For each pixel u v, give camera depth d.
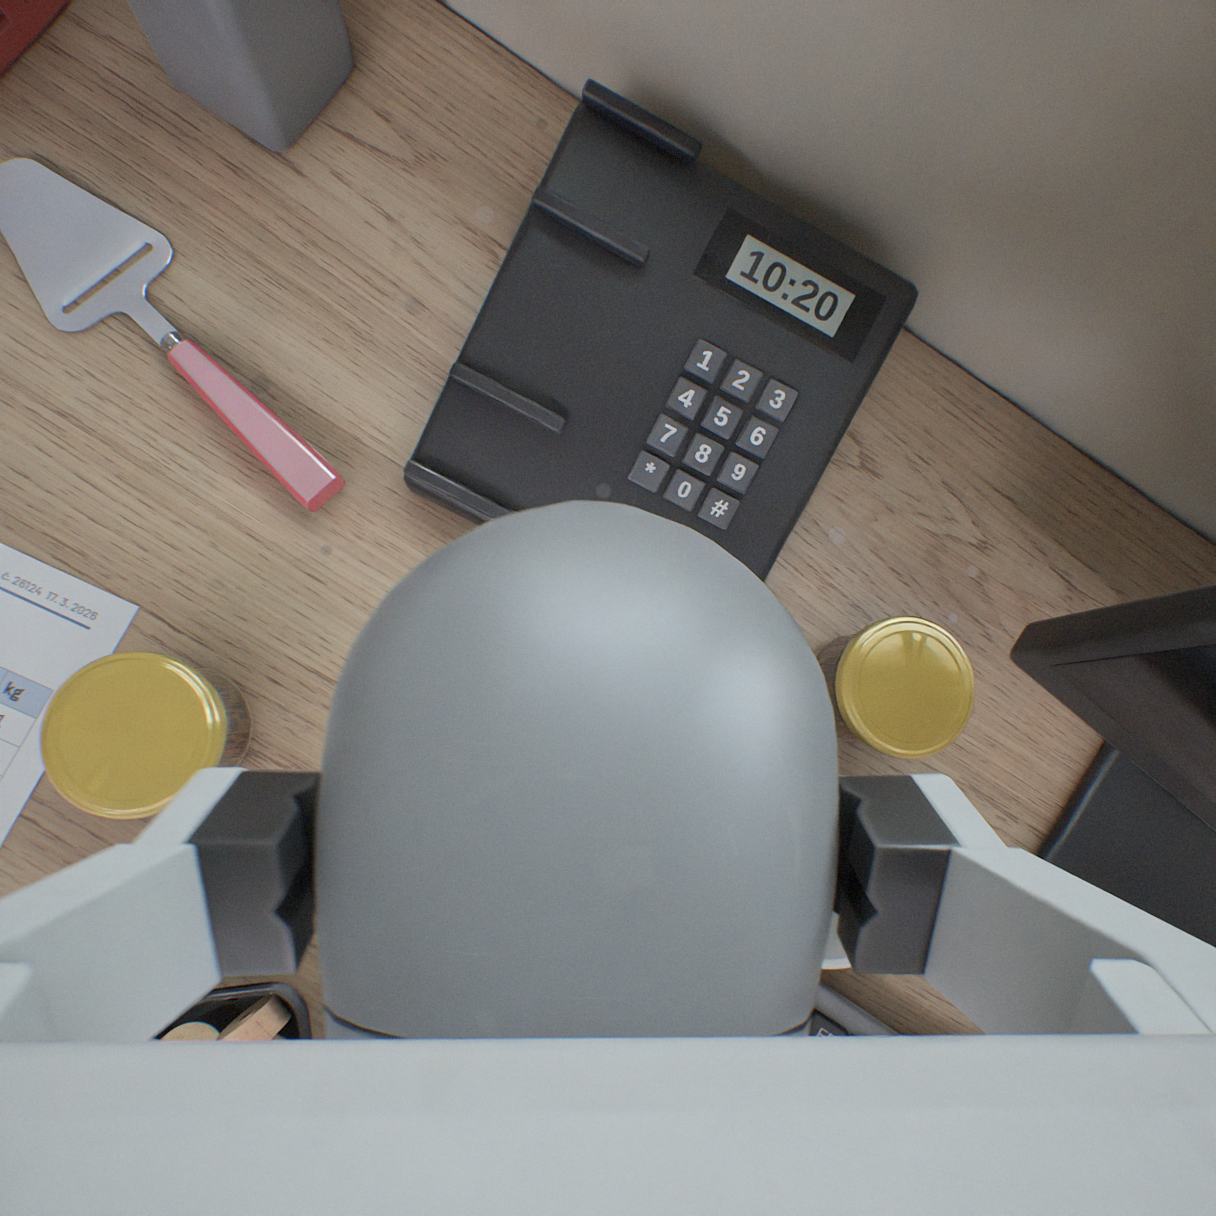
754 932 0.079
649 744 0.079
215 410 0.378
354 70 0.421
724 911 0.078
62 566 0.374
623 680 0.081
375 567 0.396
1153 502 0.475
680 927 0.077
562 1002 0.075
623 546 0.090
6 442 0.376
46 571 0.372
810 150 0.388
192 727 0.318
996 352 0.438
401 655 0.083
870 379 0.382
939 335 0.451
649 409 0.381
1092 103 0.297
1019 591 0.449
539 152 0.432
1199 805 0.321
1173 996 0.062
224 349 0.396
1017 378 0.447
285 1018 0.344
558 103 0.437
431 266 0.416
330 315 0.405
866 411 0.446
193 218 0.400
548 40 0.419
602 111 0.355
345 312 0.407
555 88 0.437
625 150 0.362
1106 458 0.464
